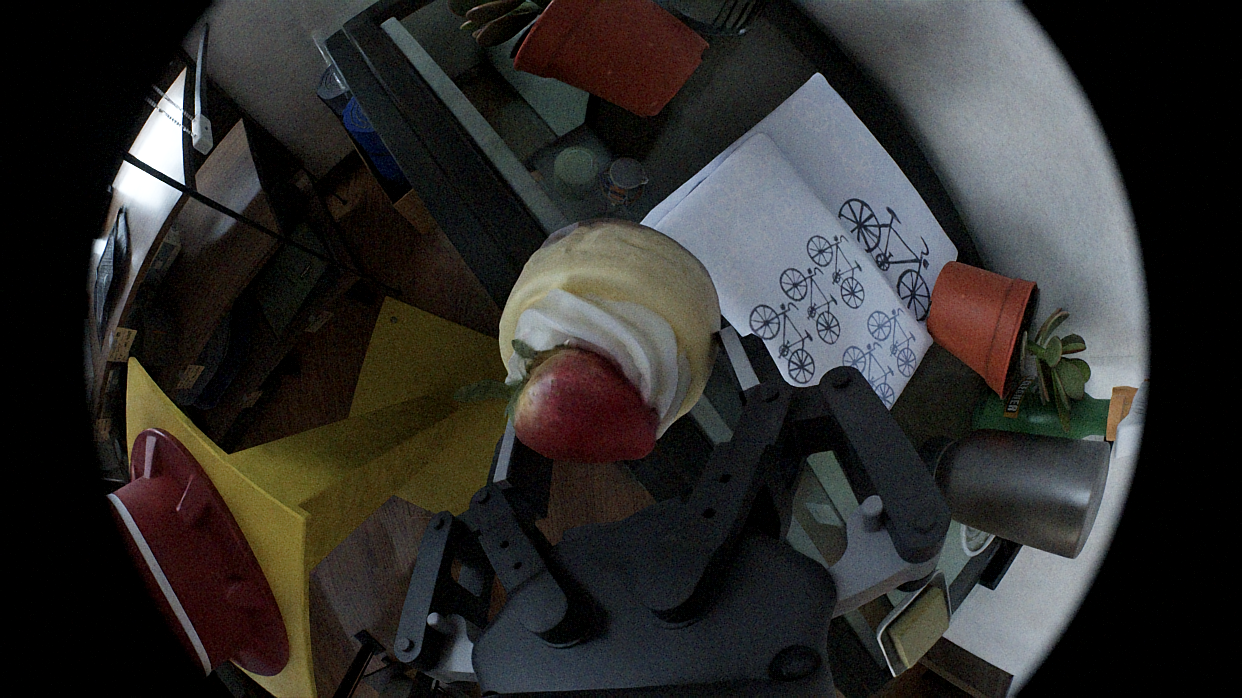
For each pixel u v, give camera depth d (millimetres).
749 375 125
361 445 524
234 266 475
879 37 241
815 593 66
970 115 217
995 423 246
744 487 88
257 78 482
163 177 186
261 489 177
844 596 67
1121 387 124
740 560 80
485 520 122
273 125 652
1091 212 136
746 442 104
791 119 248
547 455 143
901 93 271
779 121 247
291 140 755
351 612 1028
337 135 897
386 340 1075
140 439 144
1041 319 255
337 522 398
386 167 771
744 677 57
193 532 139
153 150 218
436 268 1111
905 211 261
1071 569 237
